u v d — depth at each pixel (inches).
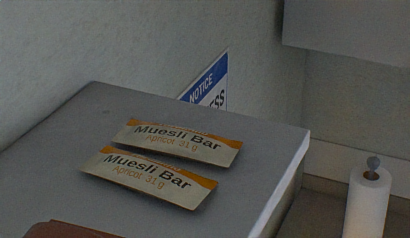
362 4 51.28
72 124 26.19
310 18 53.48
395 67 66.08
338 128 71.67
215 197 22.24
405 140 69.16
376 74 67.20
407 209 72.06
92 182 22.82
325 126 72.20
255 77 53.36
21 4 23.98
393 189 71.93
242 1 46.70
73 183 22.74
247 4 47.86
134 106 27.58
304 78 70.39
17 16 23.90
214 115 27.08
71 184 22.69
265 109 58.15
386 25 51.25
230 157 23.75
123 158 22.99
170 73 37.52
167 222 21.03
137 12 32.39
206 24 41.18
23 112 25.36
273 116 61.26
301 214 72.07
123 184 22.66
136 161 22.77
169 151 23.89
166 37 36.08
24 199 21.90
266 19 53.04
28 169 23.41
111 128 25.99
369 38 52.26
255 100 54.66
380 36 51.83
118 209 21.55
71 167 23.58
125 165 22.57
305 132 26.08
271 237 70.59
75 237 17.52
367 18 51.61
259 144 25.22
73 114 26.88
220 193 22.44
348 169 73.07
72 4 27.02
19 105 25.04
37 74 25.72
